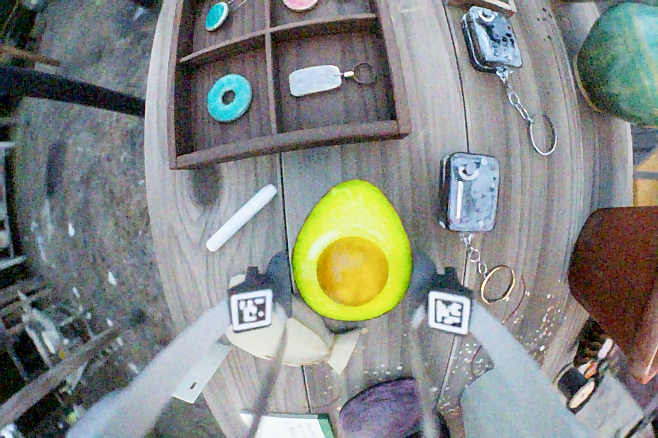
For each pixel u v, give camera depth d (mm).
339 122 154
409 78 148
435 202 161
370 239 134
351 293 120
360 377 190
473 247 163
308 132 135
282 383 200
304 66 149
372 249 128
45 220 1193
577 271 141
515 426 100
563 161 142
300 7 136
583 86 121
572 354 169
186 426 1353
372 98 149
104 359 1187
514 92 134
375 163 161
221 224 178
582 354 143
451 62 142
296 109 155
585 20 104
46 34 903
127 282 1121
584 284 129
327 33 141
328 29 136
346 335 174
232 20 146
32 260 1361
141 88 925
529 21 123
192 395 129
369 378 189
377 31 133
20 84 103
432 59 144
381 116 151
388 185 162
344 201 132
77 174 1057
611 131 126
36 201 1189
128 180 1011
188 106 157
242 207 165
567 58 123
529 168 148
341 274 120
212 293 189
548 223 153
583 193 143
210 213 177
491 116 146
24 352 1171
